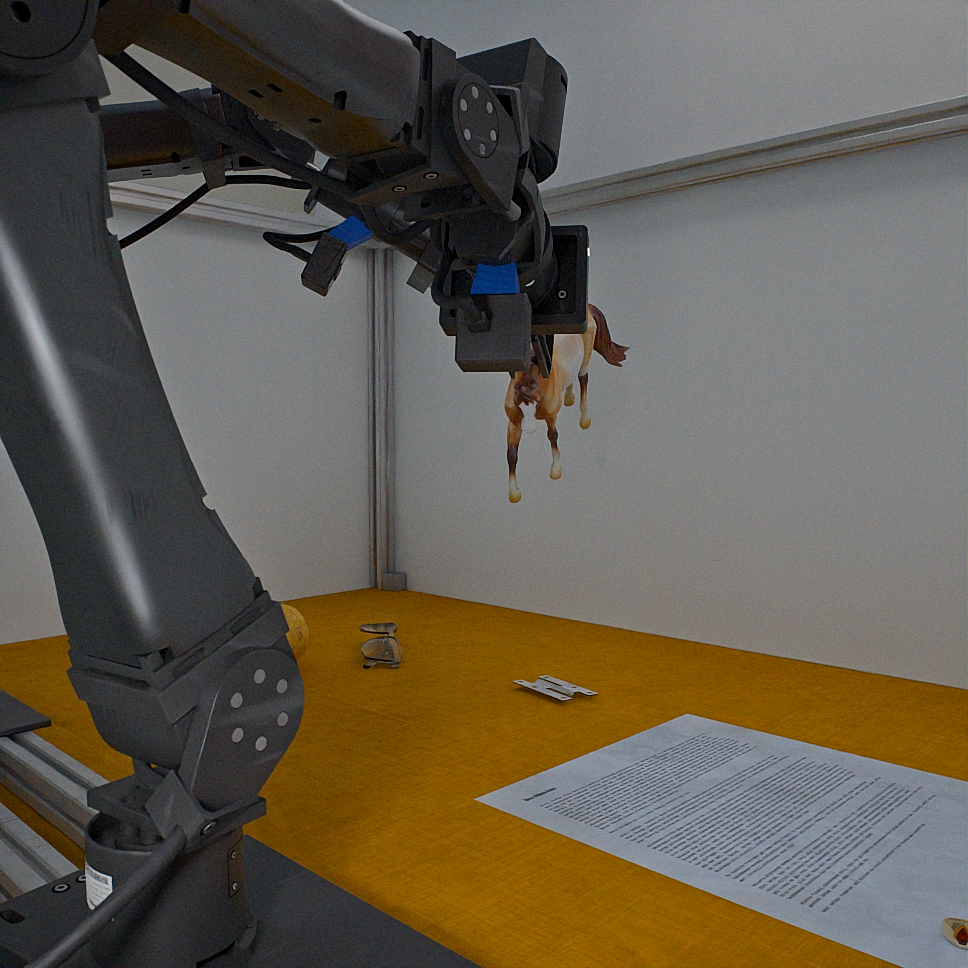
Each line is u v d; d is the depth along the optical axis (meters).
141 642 0.325
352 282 1.452
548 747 0.744
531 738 0.766
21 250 0.281
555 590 1.267
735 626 1.076
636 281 1.151
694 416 1.102
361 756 0.723
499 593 1.341
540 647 1.089
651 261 1.134
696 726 0.795
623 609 1.188
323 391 1.421
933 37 0.927
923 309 0.912
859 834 0.577
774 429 1.031
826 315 0.982
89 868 0.345
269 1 0.360
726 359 1.069
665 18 1.152
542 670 0.985
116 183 1.141
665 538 1.139
